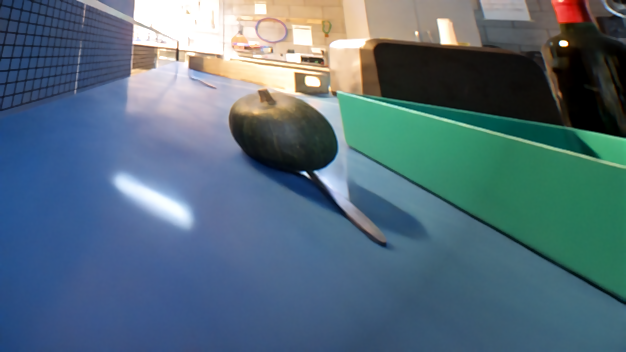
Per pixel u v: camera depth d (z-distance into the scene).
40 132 0.168
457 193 0.137
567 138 0.185
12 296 0.063
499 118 0.201
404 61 0.461
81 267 0.074
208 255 0.084
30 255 0.076
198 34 3.787
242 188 0.131
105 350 0.055
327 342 0.062
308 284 0.078
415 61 0.455
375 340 0.064
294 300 0.072
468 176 0.132
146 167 0.140
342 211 0.119
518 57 0.411
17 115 0.195
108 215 0.097
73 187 0.112
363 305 0.074
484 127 0.202
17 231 0.084
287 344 0.061
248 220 0.105
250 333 0.062
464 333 0.069
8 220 0.088
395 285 0.082
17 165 0.124
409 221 0.121
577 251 0.096
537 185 0.107
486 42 2.361
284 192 0.132
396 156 0.176
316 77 0.696
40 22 0.669
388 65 0.467
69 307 0.063
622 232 0.086
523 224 0.111
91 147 0.156
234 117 0.181
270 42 3.248
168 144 0.177
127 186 0.119
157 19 4.192
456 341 0.067
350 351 0.061
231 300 0.070
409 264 0.092
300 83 0.633
